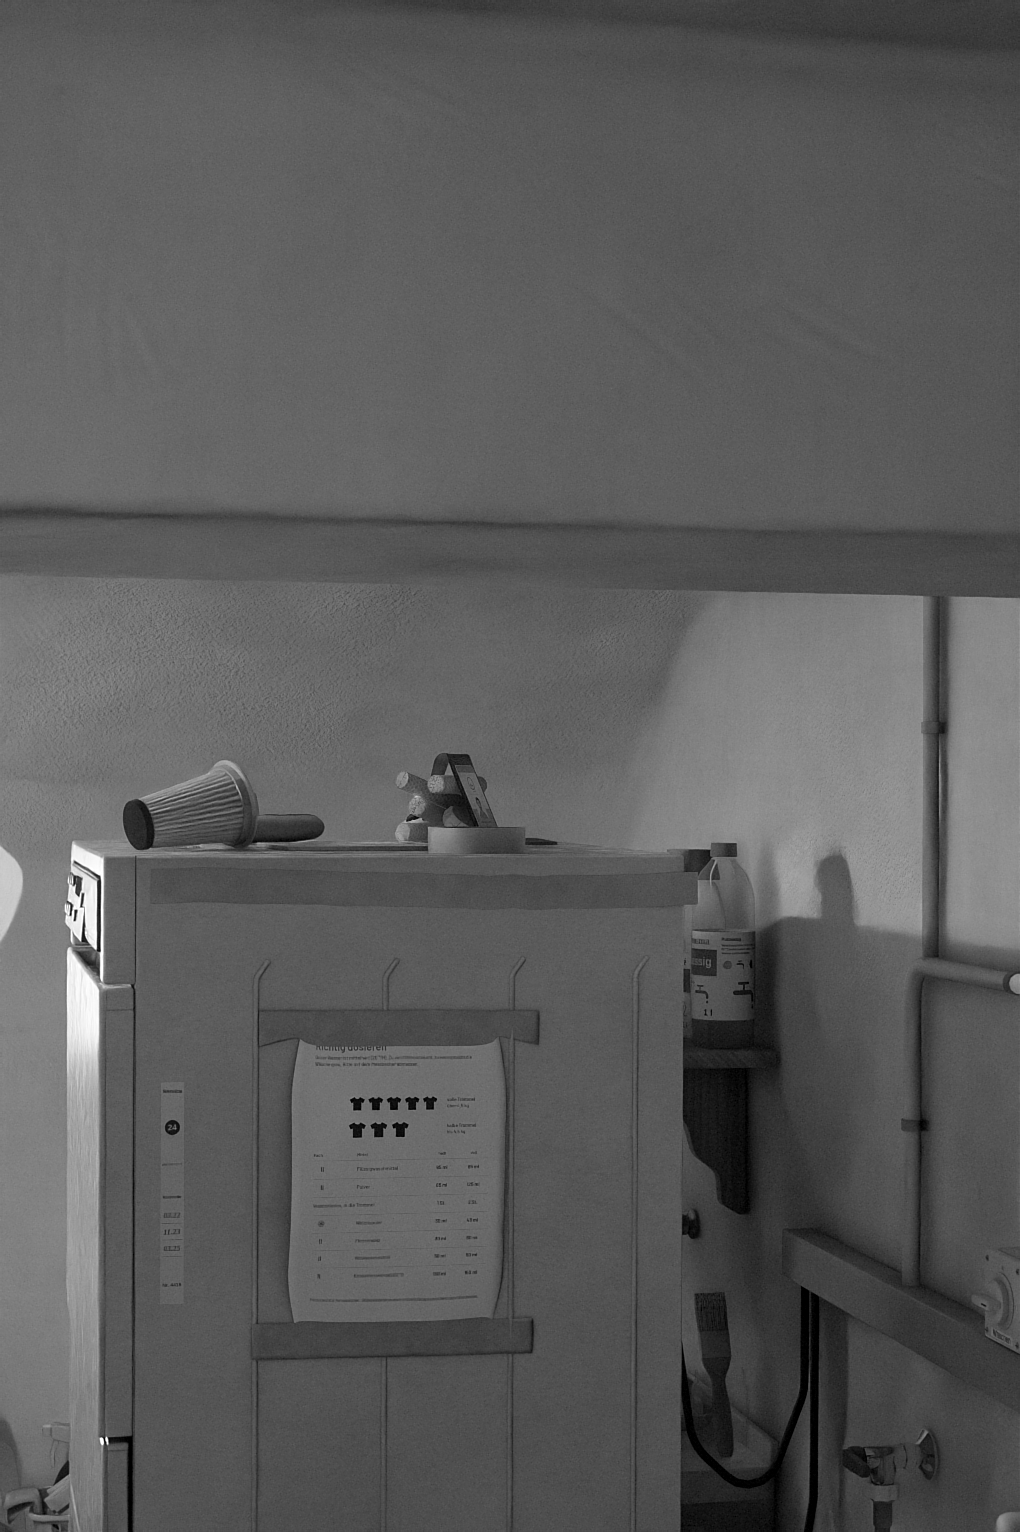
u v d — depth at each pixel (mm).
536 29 1221
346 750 3692
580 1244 2437
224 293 1194
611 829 3880
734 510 1249
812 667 3061
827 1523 2995
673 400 1242
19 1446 4056
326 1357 2380
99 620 3373
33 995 3951
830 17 1220
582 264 1233
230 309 1195
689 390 1244
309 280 1203
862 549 1356
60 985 3948
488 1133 2413
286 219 1201
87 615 3360
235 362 1194
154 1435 2346
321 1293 2374
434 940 2407
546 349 1228
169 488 1188
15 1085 4000
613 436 1235
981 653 2567
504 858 2423
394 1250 2387
